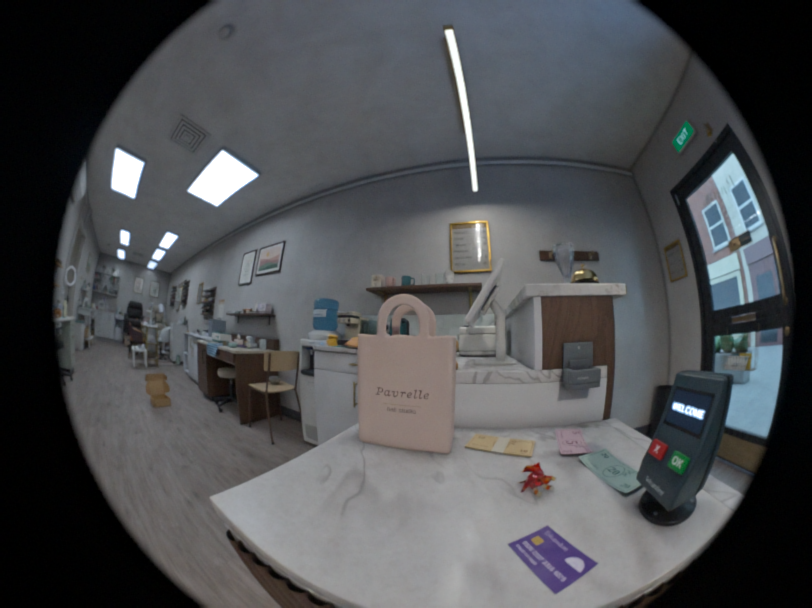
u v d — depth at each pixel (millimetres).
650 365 1197
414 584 83
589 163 1550
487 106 1223
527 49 640
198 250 3348
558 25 360
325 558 99
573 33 371
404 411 375
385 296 1883
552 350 449
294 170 1875
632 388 1227
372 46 712
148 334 2022
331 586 67
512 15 403
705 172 419
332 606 52
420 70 939
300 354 1642
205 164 1296
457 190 1863
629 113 783
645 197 1294
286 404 2041
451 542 139
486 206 1771
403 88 1097
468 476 270
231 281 2666
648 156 1027
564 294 454
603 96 770
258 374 1842
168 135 634
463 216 1812
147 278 3418
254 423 1626
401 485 249
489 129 1465
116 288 1986
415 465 307
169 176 1123
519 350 660
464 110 871
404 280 1709
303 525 137
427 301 1788
